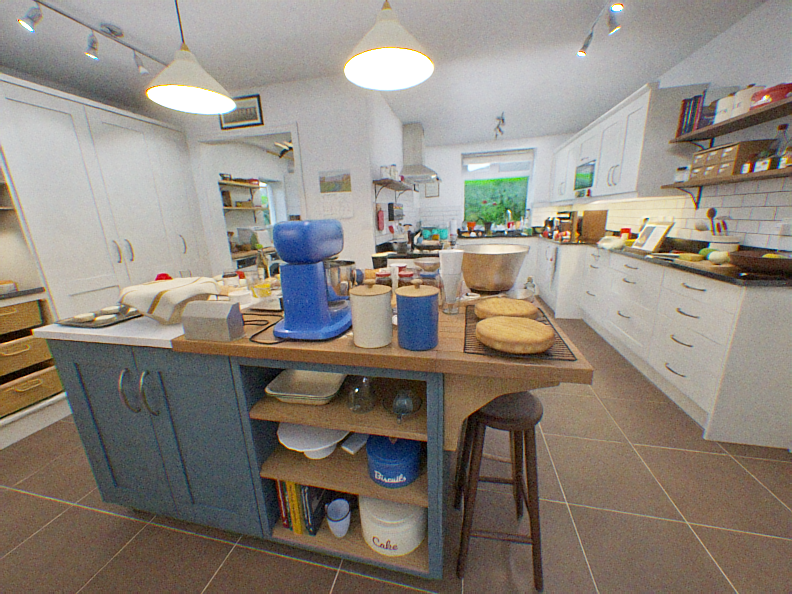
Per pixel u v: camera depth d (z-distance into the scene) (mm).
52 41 1866
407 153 3915
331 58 2189
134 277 2451
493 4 1686
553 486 1417
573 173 3801
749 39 1851
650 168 2345
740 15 1870
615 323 2685
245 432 1005
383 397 1037
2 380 2089
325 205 2728
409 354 773
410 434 865
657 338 2089
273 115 2634
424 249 3006
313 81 2488
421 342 779
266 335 938
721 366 1568
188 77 1072
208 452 1079
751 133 1824
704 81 2196
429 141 4786
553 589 1033
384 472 953
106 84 2456
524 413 945
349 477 1009
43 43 1883
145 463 1178
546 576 1070
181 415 1061
